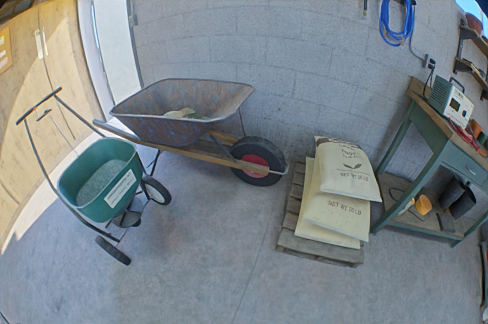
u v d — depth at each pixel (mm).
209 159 1107
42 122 1105
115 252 702
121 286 740
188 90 1261
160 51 1145
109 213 587
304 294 763
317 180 890
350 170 749
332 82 932
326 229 834
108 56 1632
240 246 976
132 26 959
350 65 807
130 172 652
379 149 1085
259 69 1054
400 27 472
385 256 844
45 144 1222
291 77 1018
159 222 1068
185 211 1136
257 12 775
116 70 1874
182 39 1033
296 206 1038
